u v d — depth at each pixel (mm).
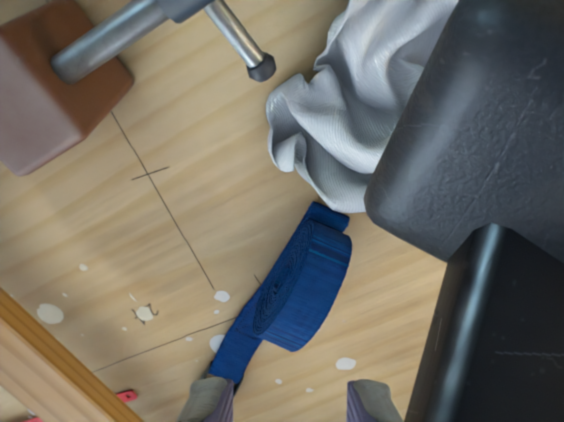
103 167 341
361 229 353
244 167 335
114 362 430
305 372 423
